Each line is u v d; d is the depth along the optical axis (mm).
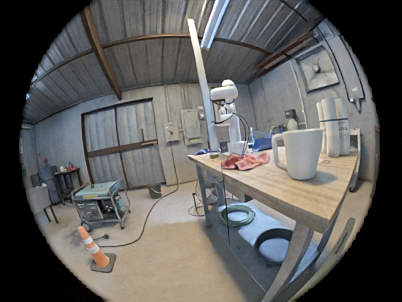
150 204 1965
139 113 2746
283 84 2222
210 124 1321
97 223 1257
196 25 1405
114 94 2385
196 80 2970
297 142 262
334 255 141
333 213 109
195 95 2945
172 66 2269
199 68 1271
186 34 1544
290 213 191
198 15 1215
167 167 2802
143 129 2789
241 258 566
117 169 2630
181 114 2760
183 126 2781
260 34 1631
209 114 1316
